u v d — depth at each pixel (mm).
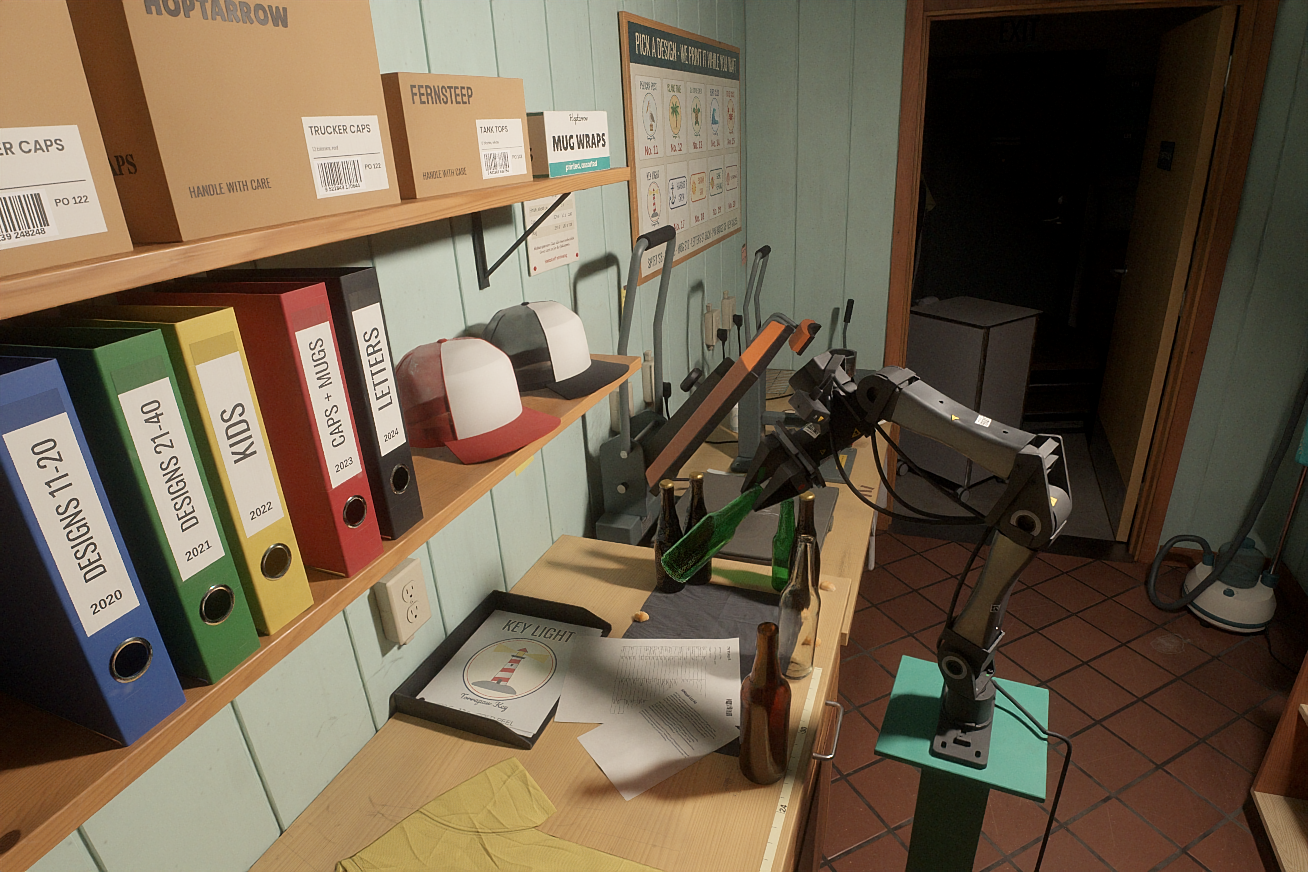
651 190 1972
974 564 3012
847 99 2693
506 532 1478
